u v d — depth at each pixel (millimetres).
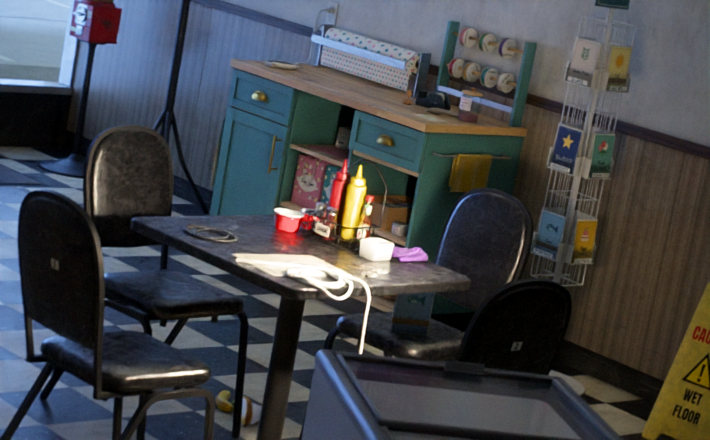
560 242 7264
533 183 7948
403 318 5955
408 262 5674
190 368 5178
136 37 10019
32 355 5181
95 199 6029
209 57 9560
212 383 6668
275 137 8190
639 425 7137
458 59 8174
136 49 10020
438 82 8244
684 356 6958
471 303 6172
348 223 5749
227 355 7050
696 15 7321
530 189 7961
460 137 7710
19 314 7081
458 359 4904
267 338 7386
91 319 4901
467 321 8062
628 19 7569
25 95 10269
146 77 9956
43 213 4949
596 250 7697
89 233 4826
